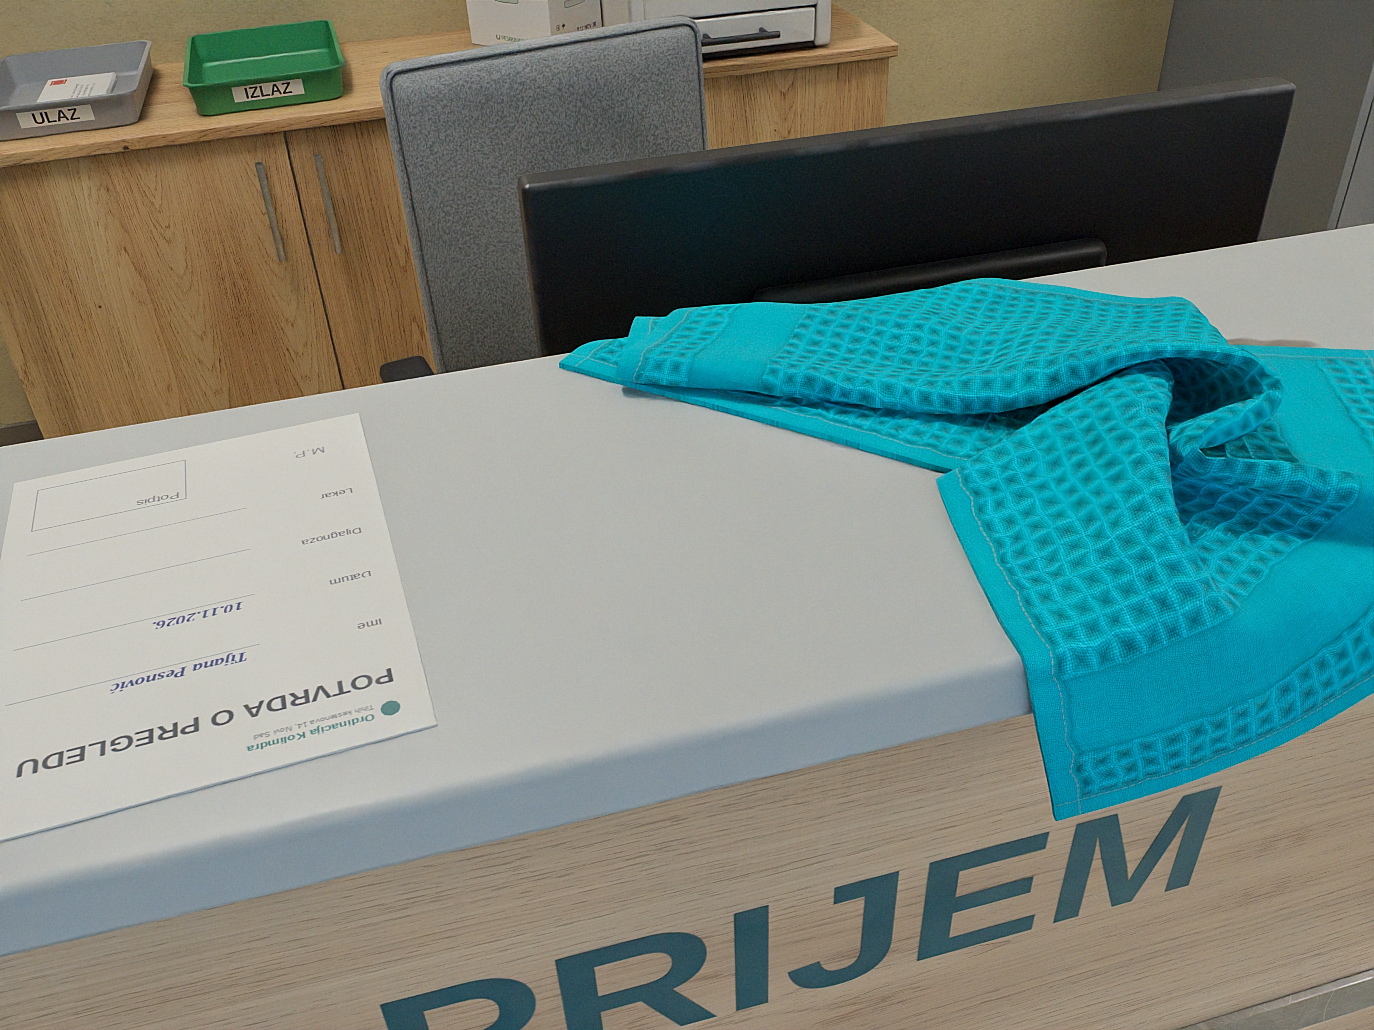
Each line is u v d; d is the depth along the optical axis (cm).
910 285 74.9
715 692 40.4
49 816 36.9
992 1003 68.2
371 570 46.2
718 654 41.9
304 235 205.6
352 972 51.8
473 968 53.8
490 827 38.6
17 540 48.6
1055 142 74.1
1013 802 57.5
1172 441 46.2
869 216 73.6
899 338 57.0
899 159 72.0
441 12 229.4
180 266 203.0
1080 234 78.5
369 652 42.4
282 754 38.7
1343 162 229.1
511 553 46.9
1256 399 46.8
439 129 150.1
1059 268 77.1
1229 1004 76.6
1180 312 58.4
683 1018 60.5
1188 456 45.2
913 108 266.3
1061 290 62.4
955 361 55.5
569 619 43.6
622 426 54.0
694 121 164.0
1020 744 55.1
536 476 51.1
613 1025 59.3
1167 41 272.5
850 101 218.0
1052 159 74.7
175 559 47.2
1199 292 62.4
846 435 52.1
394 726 39.5
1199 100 75.2
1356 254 65.4
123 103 190.2
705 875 54.4
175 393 215.5
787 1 205.6
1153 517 43.1
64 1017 48.6
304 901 48.4
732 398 55.0
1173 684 41.9
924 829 56.9
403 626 43.5
